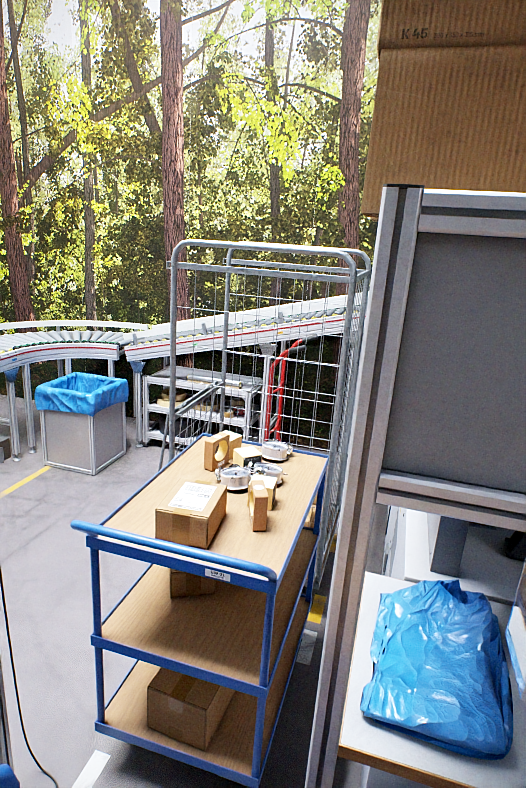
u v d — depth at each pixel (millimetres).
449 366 545
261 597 1739
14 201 4558
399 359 558
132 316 4538
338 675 679
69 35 4004
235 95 3774
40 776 1650
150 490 1698
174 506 1413
